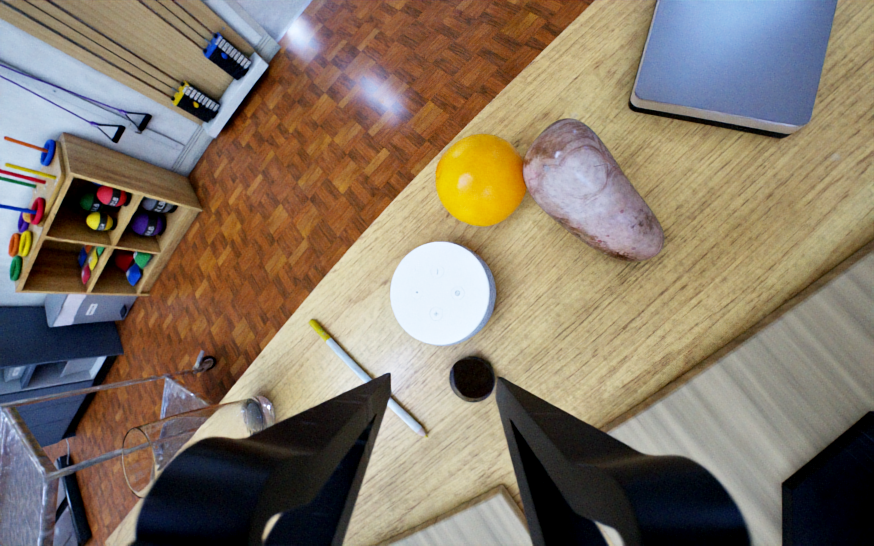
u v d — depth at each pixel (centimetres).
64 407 178.1
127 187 128.0
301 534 6.1
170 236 163.2
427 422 27.9
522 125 27.7
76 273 149.5
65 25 95.7
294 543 6.0
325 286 33.5
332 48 142.7
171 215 165.3
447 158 21.9
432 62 120.5
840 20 19.2
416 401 28.5
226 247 153.7
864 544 14.4
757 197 20.5
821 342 17.2
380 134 125.2
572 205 19.5
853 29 18.9
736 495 18.0
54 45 97.3
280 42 159.1
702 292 21.4
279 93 152.9
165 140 152.3
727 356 19.2
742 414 18.4
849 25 19.0
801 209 19.4
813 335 17.4
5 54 91.7
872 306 16.4
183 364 159.0
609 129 24.9
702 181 22.0
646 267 23.0
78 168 111.7
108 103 123.9
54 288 135.2
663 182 23.1
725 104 20.2
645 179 23.6
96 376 188.1
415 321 24.8
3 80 95.6
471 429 26.5
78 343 167.4
